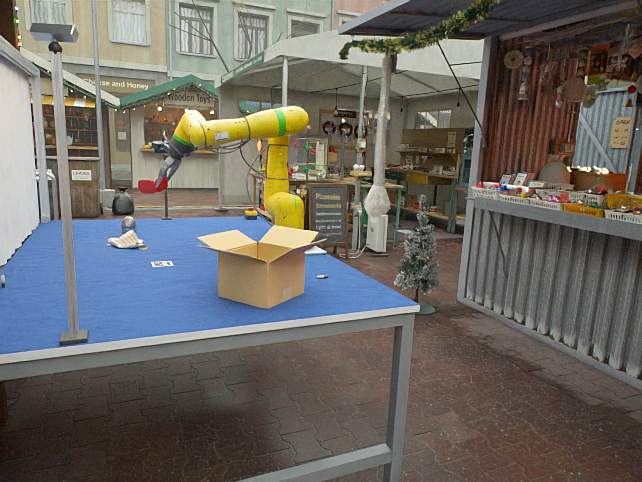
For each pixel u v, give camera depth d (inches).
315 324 54.43
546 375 106.42
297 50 191.71
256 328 51.44
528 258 128.52
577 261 114.56
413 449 78.05
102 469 70.17
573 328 116.30
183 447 75.97
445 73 221.43
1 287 59.75
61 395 89.52
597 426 87.09
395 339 61.87
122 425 81.17
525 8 109.98
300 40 191.37
